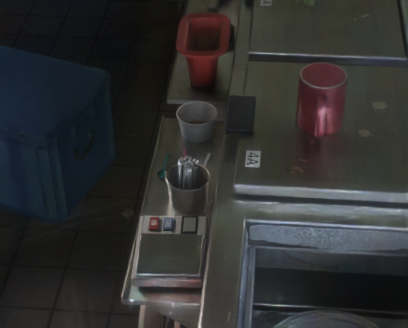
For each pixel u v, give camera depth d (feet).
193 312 4.609
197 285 4.556
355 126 4.997
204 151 5.499
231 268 4.261
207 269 4.260
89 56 11.182
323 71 4.868
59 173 8.423
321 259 5.214
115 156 9.496
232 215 4.557
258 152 4.820
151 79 10.749
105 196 9.069
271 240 4.607
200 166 5.105
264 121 5.044
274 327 4.686
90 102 8.701
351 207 4.595
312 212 4.568
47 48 11.337
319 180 4.631
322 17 5.964
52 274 8.209
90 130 8.877
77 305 7.906
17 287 8.086
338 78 4.812
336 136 4.926
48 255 8.404
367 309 4.889
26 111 8.443
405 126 4.992
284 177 4.653
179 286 4.566
